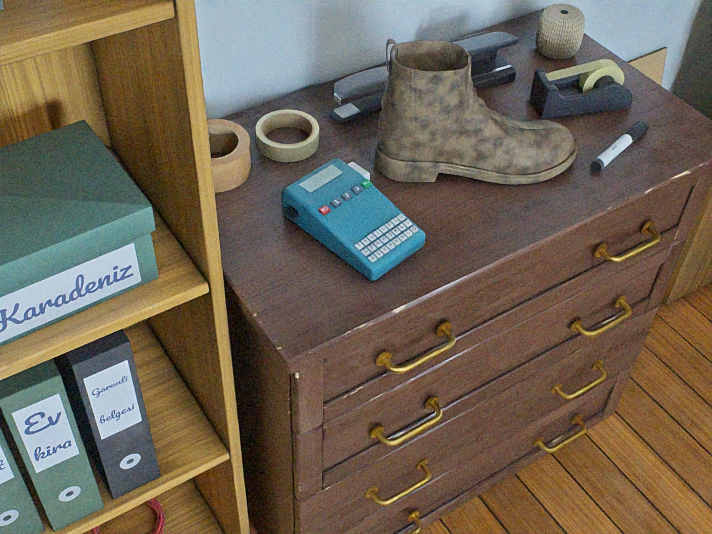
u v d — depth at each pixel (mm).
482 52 1385
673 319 2205
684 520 1827
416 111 1186
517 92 1432
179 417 1412
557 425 1752
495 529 1798
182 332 1339
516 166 1258
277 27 1322
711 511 1844
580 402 1722
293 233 1190
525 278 1293
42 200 1013
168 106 968
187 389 1450
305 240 1182
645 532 1806
